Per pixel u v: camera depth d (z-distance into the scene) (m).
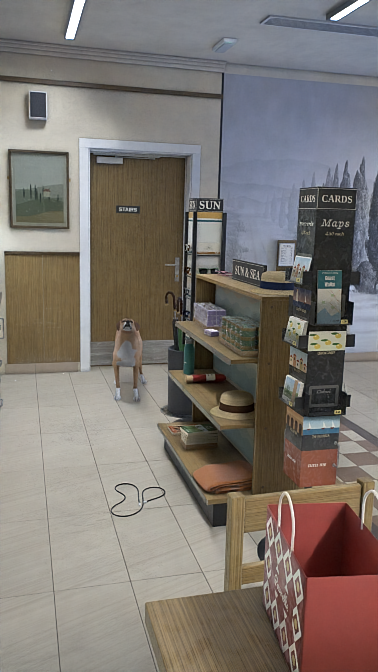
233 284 3.341
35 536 2.898
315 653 0.950
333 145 6.217
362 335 6.701
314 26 4.633
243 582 1.547
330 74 6.075
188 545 2.853
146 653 2.147
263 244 6.217
